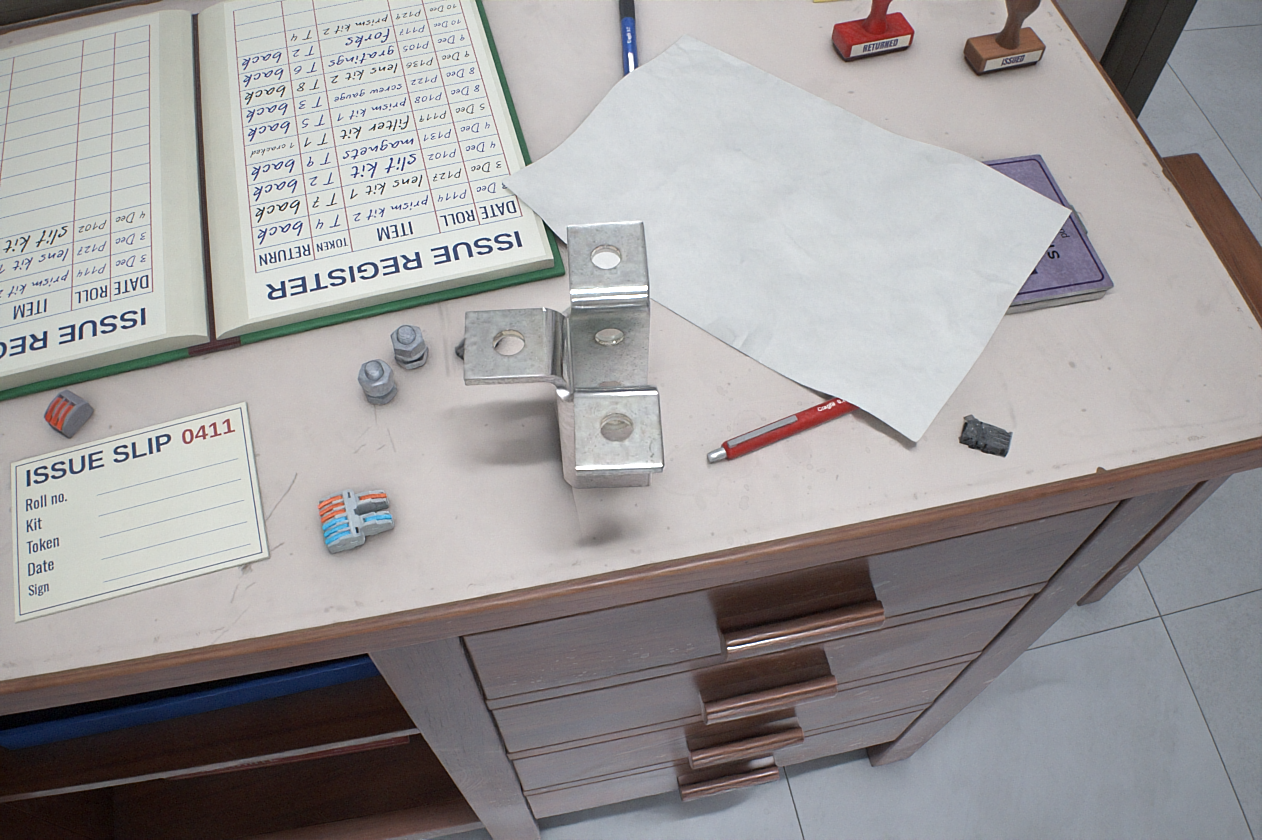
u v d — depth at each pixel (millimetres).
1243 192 1874
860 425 577
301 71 705
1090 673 1418
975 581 751
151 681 524
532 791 1052
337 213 639
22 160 662
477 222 634
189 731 906
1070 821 1317
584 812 1334
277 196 646
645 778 1109
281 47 718
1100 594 1439
